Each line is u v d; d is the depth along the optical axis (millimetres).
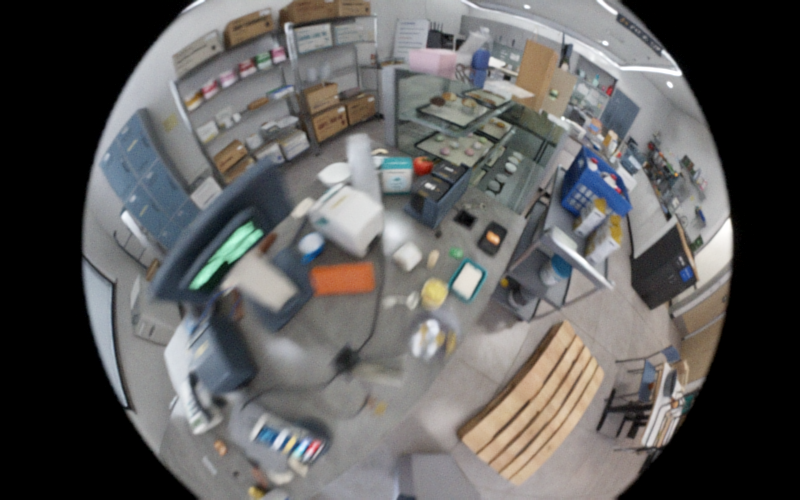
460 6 2155
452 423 1000
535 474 632
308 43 1159
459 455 855
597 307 1393
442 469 652
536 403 920
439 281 515
